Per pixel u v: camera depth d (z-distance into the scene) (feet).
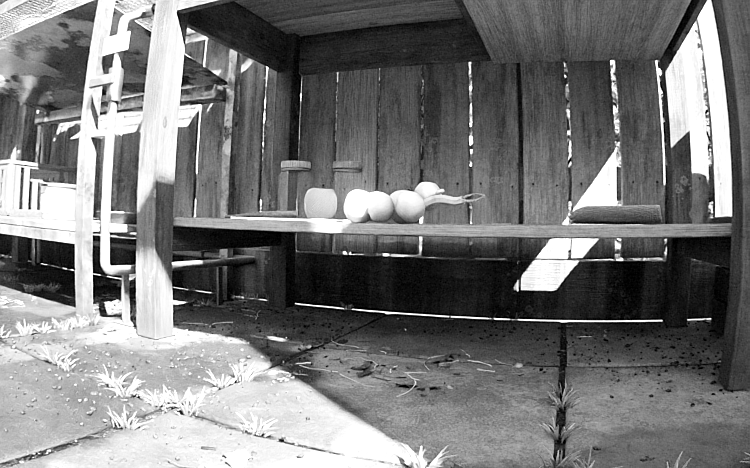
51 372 2.091
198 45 5.595
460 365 2.774
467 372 2.629
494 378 2.498
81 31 3.994
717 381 1.991
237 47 4.036
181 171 5.532
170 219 3.211
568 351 2.960
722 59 2.063
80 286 3.244
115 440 1.508
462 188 4.384
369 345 3.253
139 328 3.082
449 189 4.425
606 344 3.044
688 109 3.677
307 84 5.018
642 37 3.174
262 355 2.893
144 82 5.148
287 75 4.741
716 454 1.261
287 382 2.404
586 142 4.011
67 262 6.233
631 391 2.072
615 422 1.728
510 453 1.574
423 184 2.947
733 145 1.998
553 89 4.144
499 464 1.493
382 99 4.713
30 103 5.938
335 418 1.950
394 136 4.644
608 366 2.583
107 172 3.253
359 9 4.183
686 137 3.412
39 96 5.664
